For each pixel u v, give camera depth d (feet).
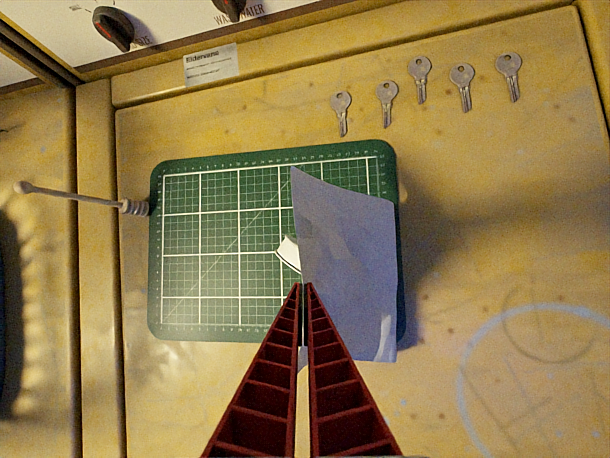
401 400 0.834
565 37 0.842
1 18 0.914
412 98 0.910
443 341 0.828
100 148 1.133
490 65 0.874
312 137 0.962
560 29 0.846
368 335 0.722
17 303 1.139
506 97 0.857
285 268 0.930
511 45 0.868
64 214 1.136
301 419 0.883
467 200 0.851
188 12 0.944
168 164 1.050
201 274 0.984
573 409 0.754
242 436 0.234
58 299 1.104
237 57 1.051
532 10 0.892
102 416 1.021
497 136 0.852
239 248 0.966
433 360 0.828
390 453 0.203
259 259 0.949
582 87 0.821
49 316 1.104
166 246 1.020
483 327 0.811
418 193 0.880
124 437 1.015
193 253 0.997
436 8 0.929
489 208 0.838
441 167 0.874
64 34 0.982
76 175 1.180
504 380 0.790
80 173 1.140
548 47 0.848
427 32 0.939
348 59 0.963
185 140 1.055
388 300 0.763
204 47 1.079
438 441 0.806
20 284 1.145
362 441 0.238
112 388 1.024
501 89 0.862
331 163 0.933
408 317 0.852
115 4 0.900
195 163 1.029
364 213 0.774
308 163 0.948
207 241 0.991
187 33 1.017
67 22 0.943
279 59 1.020
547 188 0.814
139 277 1.038
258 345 0.931
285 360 0.322
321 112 0.964
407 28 0.941
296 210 0.601
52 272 1.121
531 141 0.833
